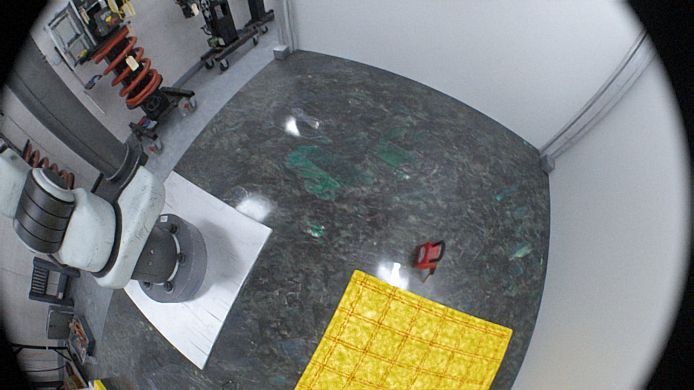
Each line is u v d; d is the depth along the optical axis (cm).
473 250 37.0
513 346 29.3
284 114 48.0
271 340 31.3
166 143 149.1
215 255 35.3
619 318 9.6
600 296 16.0
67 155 78.7
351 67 55.3
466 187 41.8
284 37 53.4
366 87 51.8
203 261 33.5
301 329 32.2
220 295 32.8
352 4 39.2
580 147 30.7
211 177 42.0
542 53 25.2
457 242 37.6
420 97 51.2
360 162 43.3
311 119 47.3
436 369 28.9
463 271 35.6
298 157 43.6
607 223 19.2
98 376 20.7
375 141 45.2
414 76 52.8
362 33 46.8
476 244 37.4
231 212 38.3
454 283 34.9
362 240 37.8
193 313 31.2
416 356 30.0
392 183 41.7
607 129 20.0
